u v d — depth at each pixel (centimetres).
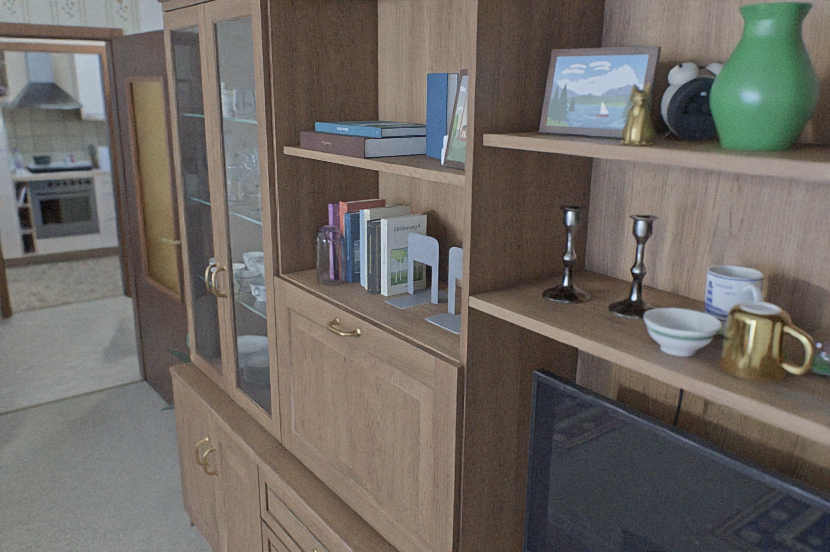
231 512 230.3
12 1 336.6
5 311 529.3
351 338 162.1
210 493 246.1
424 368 139.6
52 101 672.2
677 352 100.2
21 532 277.6
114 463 328.6
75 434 355.4
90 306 559.4
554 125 120.1
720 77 95.1
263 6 174.9
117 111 377.2
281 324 193.3
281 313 192.2
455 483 137.6
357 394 164.1
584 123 116.1
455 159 137.5
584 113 116.1
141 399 395.5
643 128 99.2
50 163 689.8
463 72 137.3
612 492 123.4
